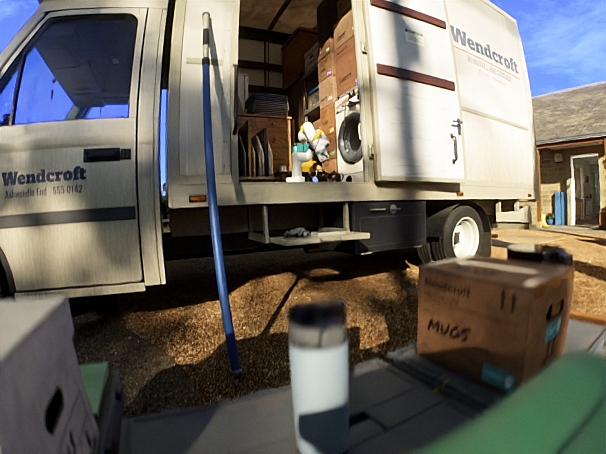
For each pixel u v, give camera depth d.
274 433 0.475
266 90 4.036
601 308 1.592
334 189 2.152
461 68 2.792
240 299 2.517
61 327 0.354
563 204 7.880
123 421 0.467
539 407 0.185
